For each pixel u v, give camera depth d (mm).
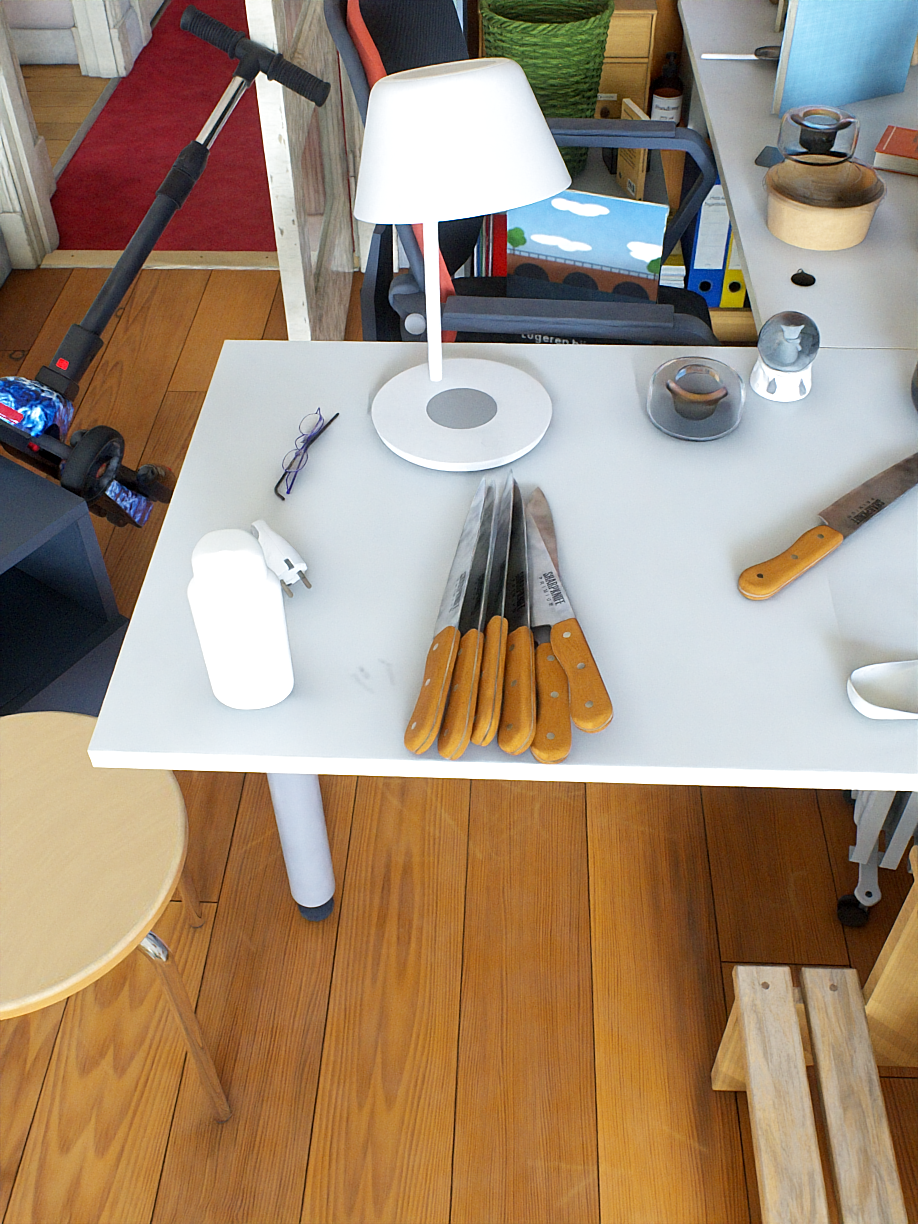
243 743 961
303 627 1052
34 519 1562
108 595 1706
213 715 982
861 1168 1180
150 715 983
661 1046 1536
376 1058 1530
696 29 2061
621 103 2363
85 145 3479
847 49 1763
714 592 1076
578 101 2146
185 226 3116
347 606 1070
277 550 1064
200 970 1620
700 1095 1490
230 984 1605
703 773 941
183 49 4004
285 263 2061
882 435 1237
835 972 1330
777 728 964
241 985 1604
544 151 1020
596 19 2042
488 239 2592
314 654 1029
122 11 3858
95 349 1718
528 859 1738
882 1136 1202
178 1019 1276
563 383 1310
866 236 1535
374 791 1828
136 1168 1436
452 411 1248
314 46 2220
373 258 1622
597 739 959
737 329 2671
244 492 1186
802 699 986
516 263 1606
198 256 2993
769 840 1755
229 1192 1416
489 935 1652
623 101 2143
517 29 2035
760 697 988
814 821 1777
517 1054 1531
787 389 1270
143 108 3661
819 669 1009
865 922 1635
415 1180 1422
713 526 1140
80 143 3489
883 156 1657
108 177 3328
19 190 2849
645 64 2309
